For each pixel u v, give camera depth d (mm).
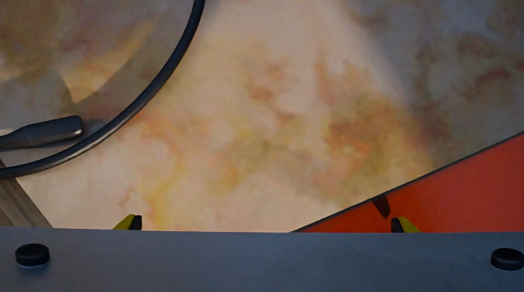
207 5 315
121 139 296
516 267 120
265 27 311
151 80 304
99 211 287
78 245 128
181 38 305
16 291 111
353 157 292
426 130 294
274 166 291
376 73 303
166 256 125
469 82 301
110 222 285
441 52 305
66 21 314
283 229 283
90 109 301
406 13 312
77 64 307
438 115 296
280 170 291
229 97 301
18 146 293
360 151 292
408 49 306
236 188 289
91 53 309
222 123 297
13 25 315
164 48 309
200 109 299
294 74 303
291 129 296
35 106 302
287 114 298
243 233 135
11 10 317
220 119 298
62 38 312
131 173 292
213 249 128
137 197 288
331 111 298
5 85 305
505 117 296
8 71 307
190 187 289
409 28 309
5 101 303
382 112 297
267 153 293
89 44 310
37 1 318
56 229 135
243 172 291
